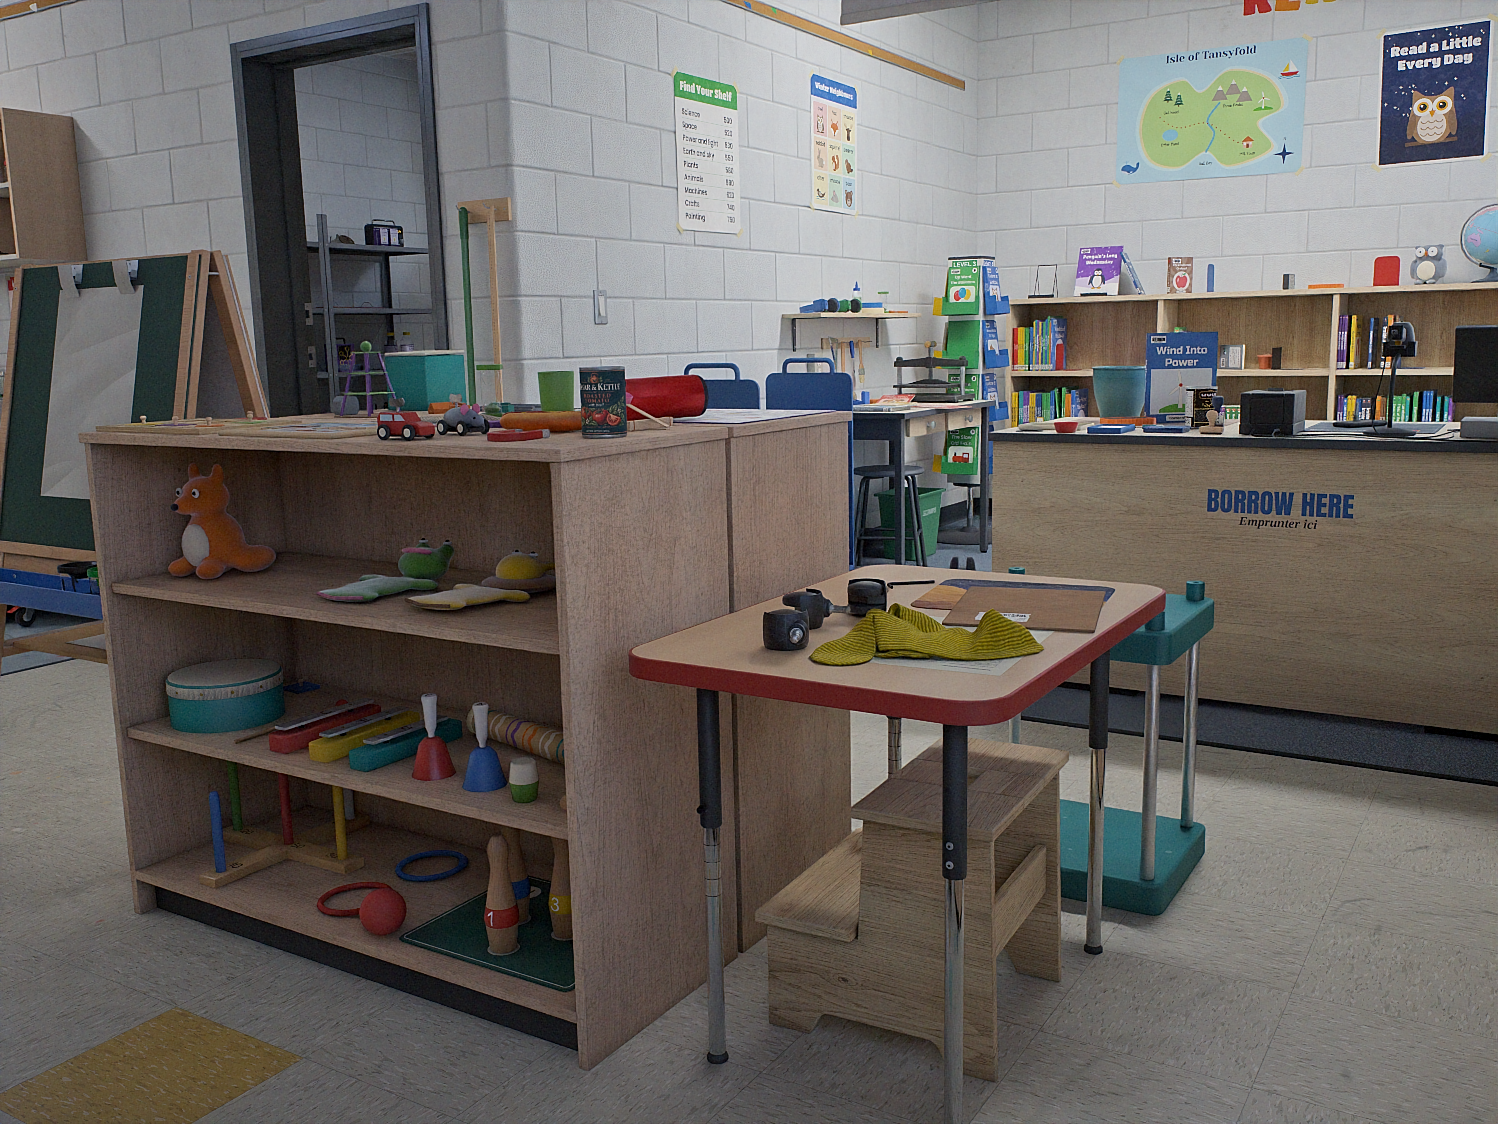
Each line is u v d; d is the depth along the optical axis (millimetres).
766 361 5455
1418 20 5990
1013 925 1955
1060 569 3768
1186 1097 1795
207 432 2182
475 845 2510
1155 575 3626
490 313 4215
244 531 2586
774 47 5336
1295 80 6293
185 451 2462
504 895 2048
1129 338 6871
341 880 2368
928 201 6691
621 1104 1809
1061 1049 1922
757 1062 1906
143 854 2447
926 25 6526
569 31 4266
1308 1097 1789
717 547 2083
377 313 8660
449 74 4152
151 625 2428
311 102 8126
